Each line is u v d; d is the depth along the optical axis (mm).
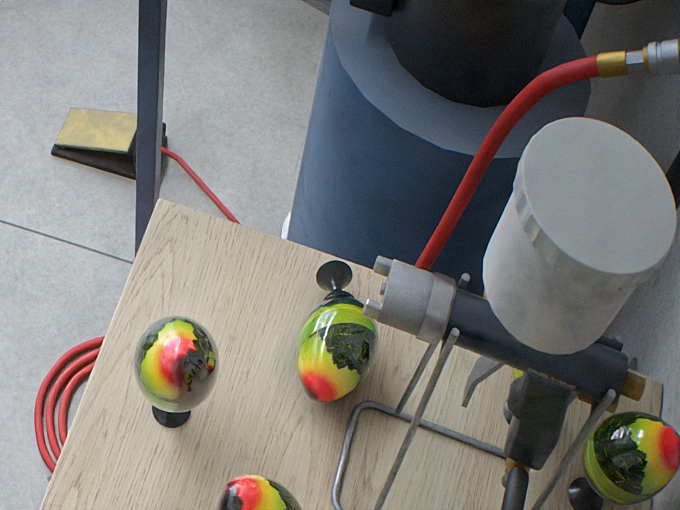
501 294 582
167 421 891
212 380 800
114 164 2109
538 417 712
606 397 640
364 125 993
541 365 652
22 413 1914
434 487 870
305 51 2243
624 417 773
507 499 782
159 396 798
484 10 860
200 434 891
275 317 933
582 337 570
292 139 2146
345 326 848
